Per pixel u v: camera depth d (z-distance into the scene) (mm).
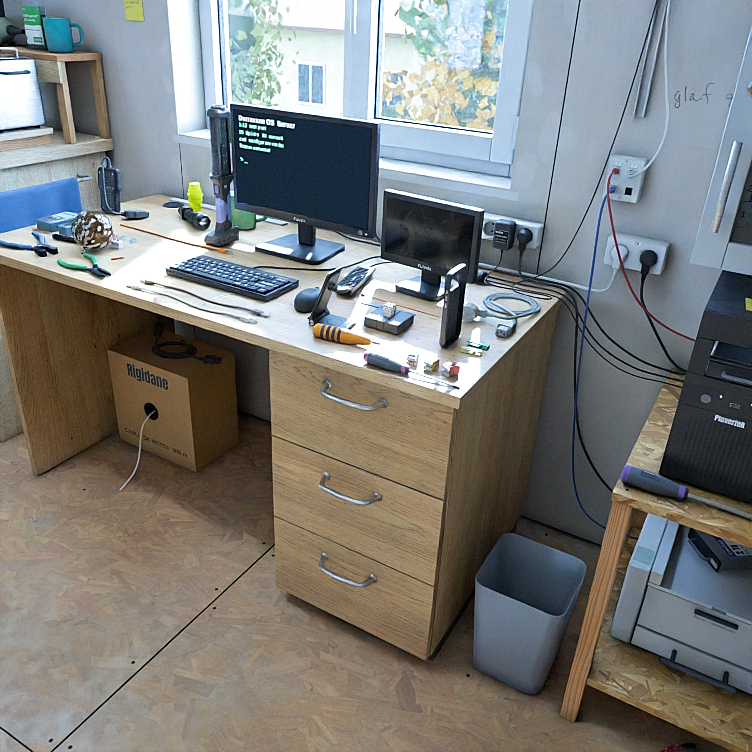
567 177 1669
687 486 1275
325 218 1797
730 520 1194
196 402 2150
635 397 1792
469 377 1288
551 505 2047
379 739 1462
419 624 1540
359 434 1415
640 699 1412
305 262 1792
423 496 1391
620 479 1285
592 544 2033
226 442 2340
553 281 1735
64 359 2152
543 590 1653
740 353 1183
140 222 2049
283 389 1475
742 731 1359
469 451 1425
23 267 1726
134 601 1762
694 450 1240
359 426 1406
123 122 2322
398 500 1430
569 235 1719
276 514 1644
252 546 1956
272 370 1470
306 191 1795
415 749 1446
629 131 1563
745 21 1382
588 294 1628
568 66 1575
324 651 1653
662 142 1457
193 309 1507
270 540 1981
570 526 2041
